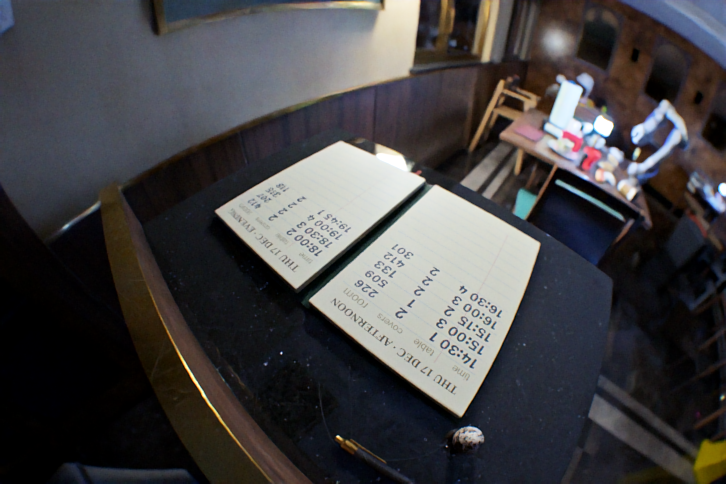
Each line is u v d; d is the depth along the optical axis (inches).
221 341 9.72
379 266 11.91
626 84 77.93
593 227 29.19
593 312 10.14
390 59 39.89
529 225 14.66
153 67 17.25
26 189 12.17
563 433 6.47
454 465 6.49
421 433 7.45
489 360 8.73
